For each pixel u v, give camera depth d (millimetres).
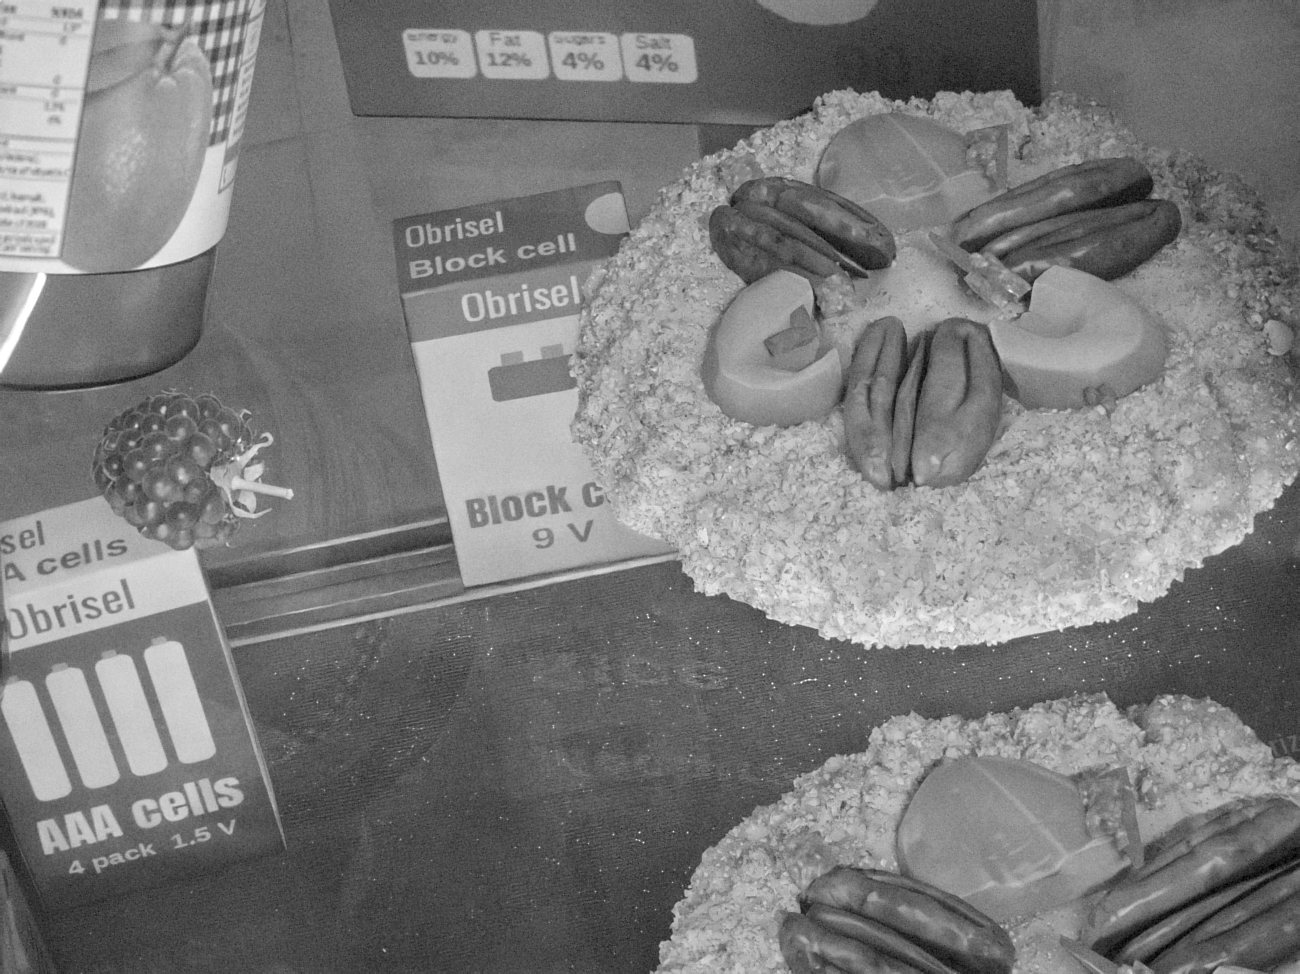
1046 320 364
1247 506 354
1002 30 402
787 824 321
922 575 362
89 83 354
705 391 366
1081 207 376
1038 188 375
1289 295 368
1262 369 362
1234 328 361
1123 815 308
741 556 355
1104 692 331
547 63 420
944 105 396
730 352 364
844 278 371
